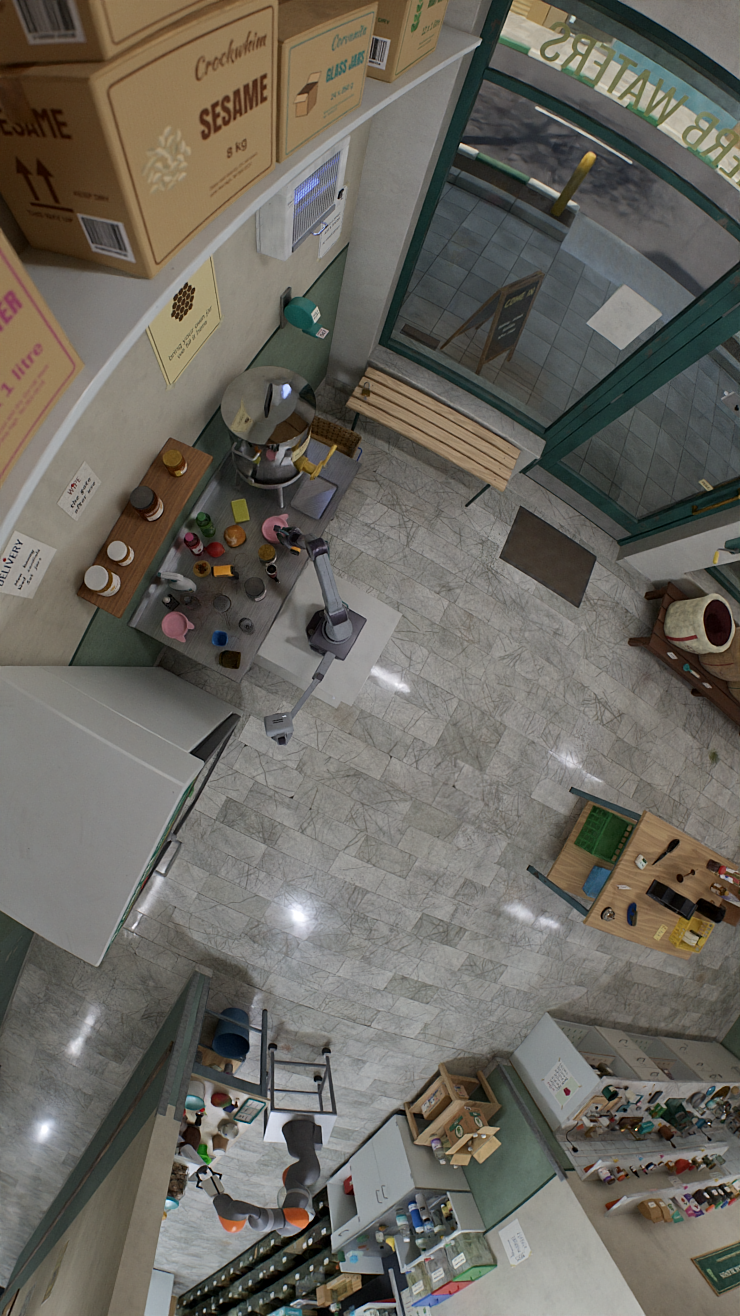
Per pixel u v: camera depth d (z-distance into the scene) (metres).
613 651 2.967
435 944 2.898
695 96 2.902
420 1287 1.498
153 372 1.042
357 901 2.858
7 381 0.378
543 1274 1.189
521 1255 1.393
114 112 0.231
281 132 0.426
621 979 3.024
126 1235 0.855
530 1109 2.343
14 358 0.365
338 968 2.855
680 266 3.056
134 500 1.223
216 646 2.015
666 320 3.018
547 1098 2.365
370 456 2.838
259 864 2.814
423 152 1.012
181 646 2.005
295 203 0.956
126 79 0.206
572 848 2.751
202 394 1.378
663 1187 1.539
